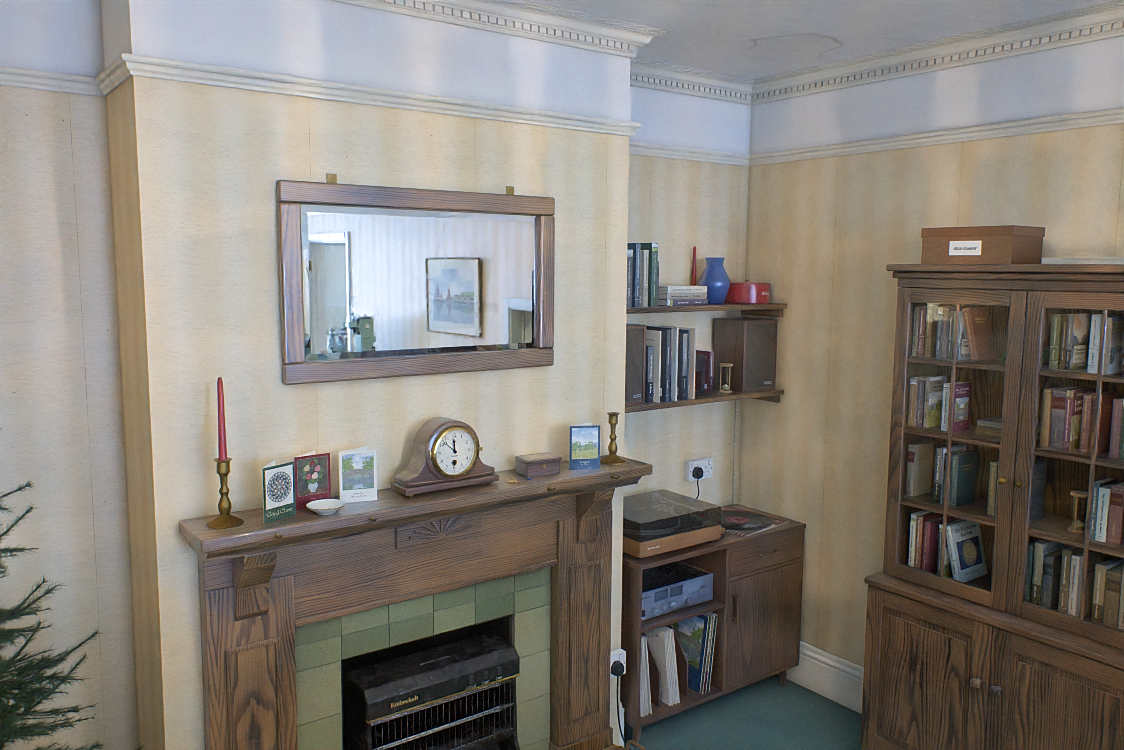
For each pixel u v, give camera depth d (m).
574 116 2.959
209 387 2.380
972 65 3.180
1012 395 2.846
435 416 2.795
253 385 2.449
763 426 4.061
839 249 3.673
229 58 2.327
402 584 2.729
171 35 2.241
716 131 3.891
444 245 2.738
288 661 2.524
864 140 3.519
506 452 2.968
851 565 3.727
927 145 3.335
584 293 3.096
